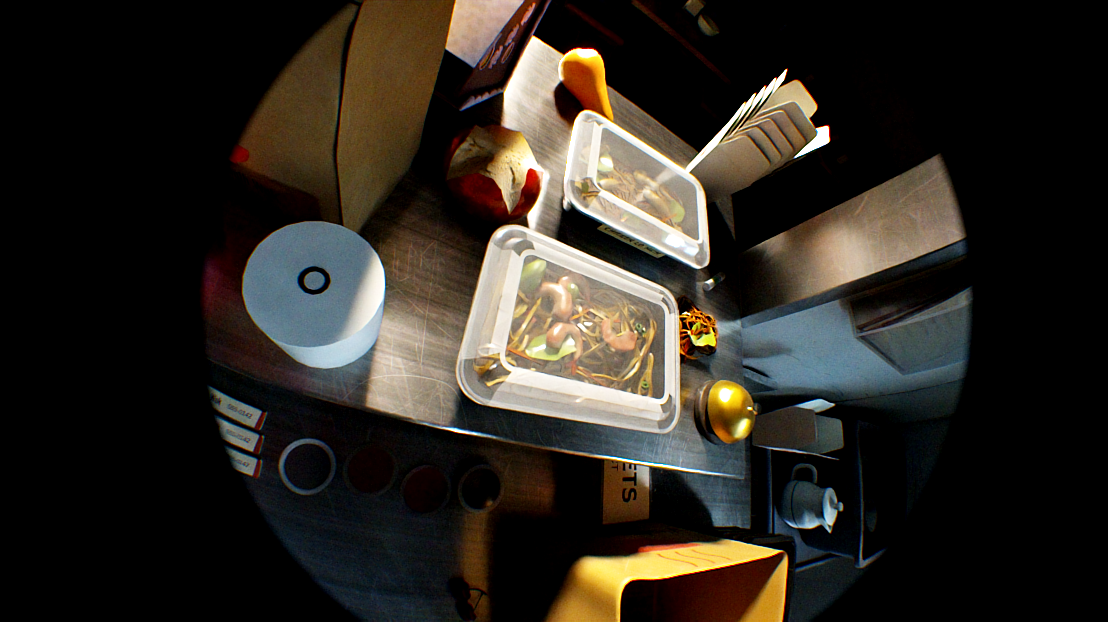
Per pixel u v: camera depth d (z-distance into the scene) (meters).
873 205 0.409
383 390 0.254
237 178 0.205
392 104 0.213
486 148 0.302
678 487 0.643
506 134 0.320
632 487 0.505
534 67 0.463
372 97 0.177
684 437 0.404
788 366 0.731
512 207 0.319
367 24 0.124
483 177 0.294
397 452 0.420
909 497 1.014
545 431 0.315
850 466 0.802
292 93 0.137
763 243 0.558
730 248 0.593
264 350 0.216
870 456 1.114
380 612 0.344
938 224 0.327
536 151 0.415
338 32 0.116
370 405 0.246
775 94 0.466
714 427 0.402
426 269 0.301
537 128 0.428
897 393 0.806
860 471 0.773
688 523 0.630
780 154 0.432
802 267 0.480
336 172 0.180
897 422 1.126
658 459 0.374
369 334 0.221
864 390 0.819
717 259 0.559
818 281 0.451
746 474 0.759
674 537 0.472
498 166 0.300
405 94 0.218
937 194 0.332
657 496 0.612
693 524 0.636
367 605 0.339
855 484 0.766
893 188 0.389
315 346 0.174
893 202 0.385
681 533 0.504
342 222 0.229
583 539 0.421
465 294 0.313
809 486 0.787
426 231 0.311
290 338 0.168
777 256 0.525
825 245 0.457
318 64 0.127
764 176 0.474
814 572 1.201
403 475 0.415
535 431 0.310
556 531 0.451
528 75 0.451
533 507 0.490
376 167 0.242
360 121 0.174
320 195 0.204
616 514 0.477
